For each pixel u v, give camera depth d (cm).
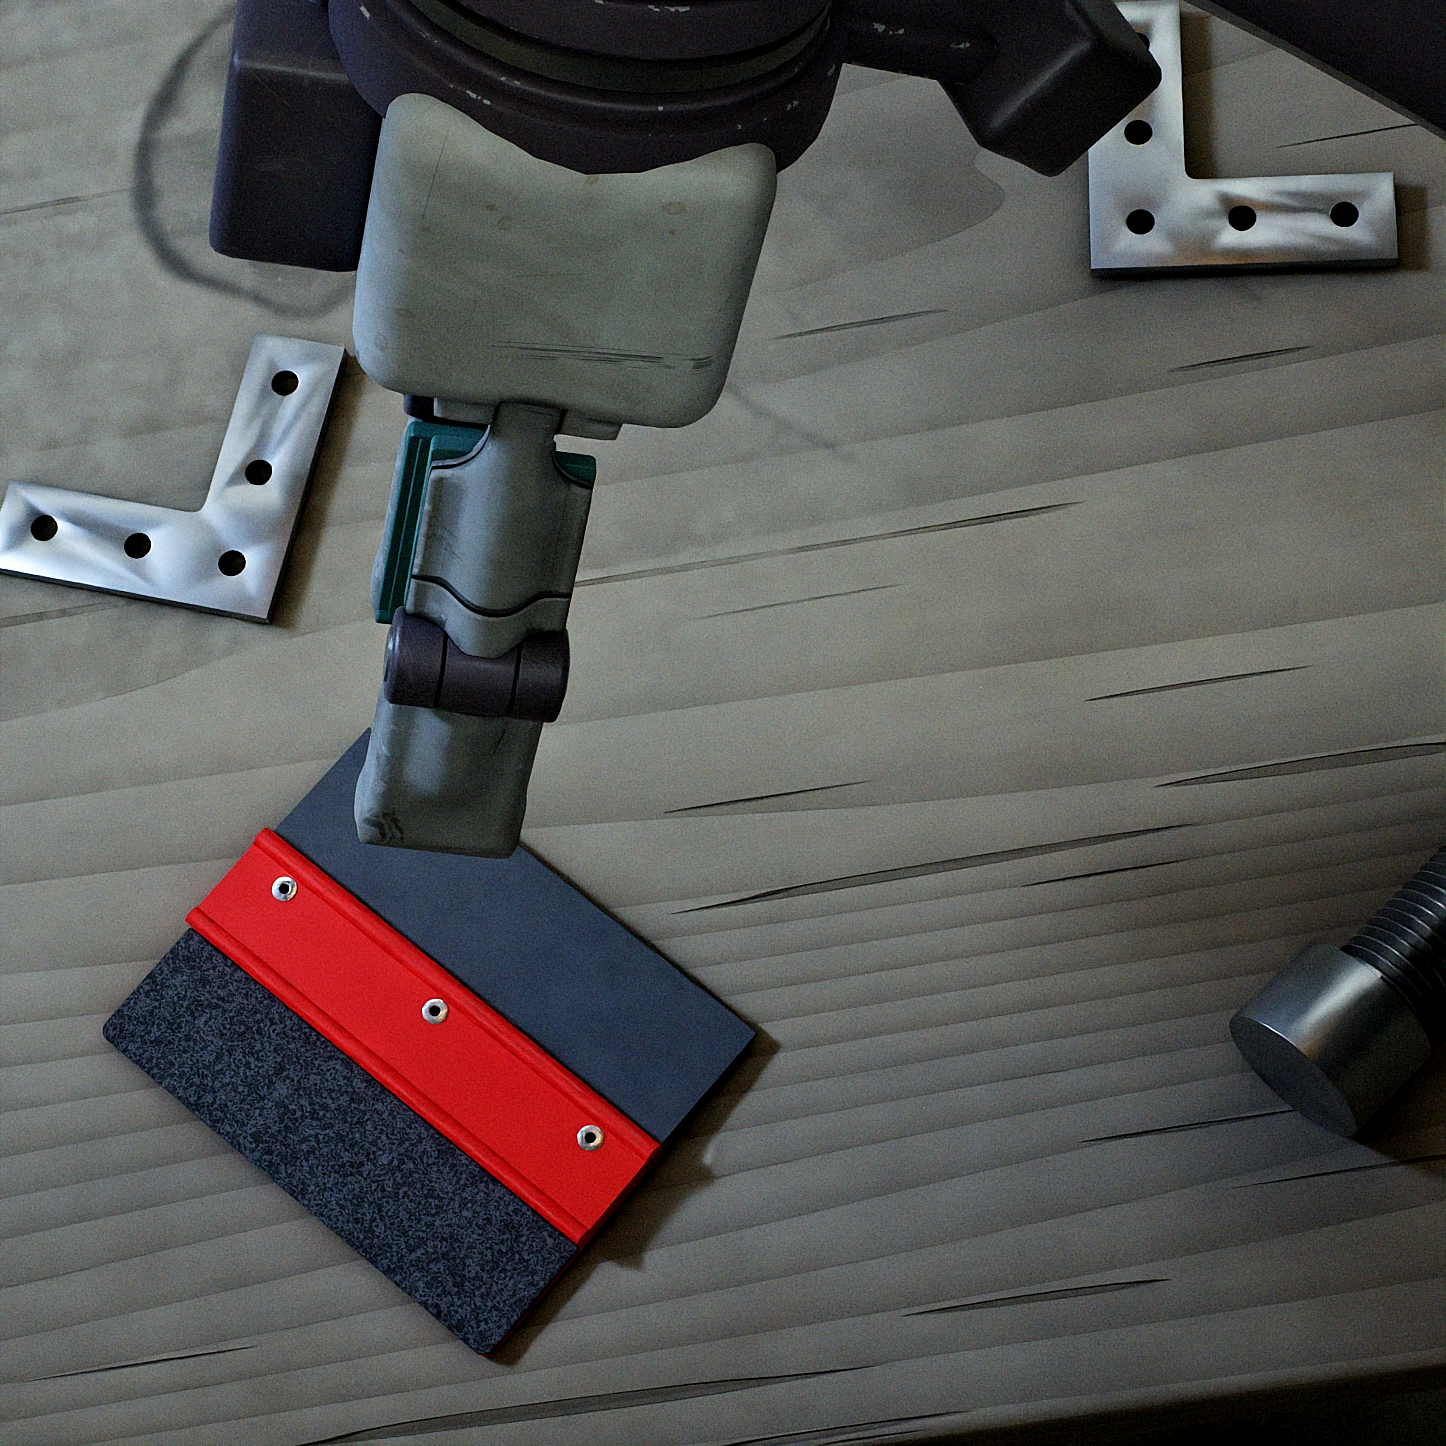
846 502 68.8
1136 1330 63.2
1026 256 70.0
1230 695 66.7
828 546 68.5
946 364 69.5
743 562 68.6
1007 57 49.4
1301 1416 146.1
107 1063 66.9
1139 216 69.8
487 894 66.7
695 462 69.4
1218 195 69.4
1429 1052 62.3
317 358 70.5
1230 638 67.1
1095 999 65.2
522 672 51.4
